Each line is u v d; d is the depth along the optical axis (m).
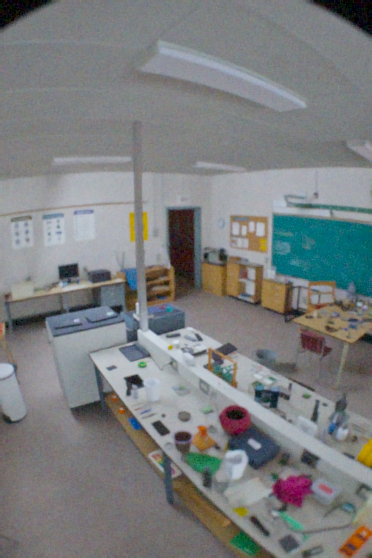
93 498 1.815
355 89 1.213
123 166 5.055
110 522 1.599
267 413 1.647
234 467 1.243
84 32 0.801
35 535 1.328
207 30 0.872
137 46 1.013
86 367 2.792
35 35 0.711
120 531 1.524
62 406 2.999
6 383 2.510
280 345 4.443
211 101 1.879
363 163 3.398
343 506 0.950
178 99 1.841
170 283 6.731
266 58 1.097
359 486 0.992
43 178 4.906
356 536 0.708
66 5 0.557
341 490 1.069
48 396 3.160
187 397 2.051
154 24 0.816
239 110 2.058
